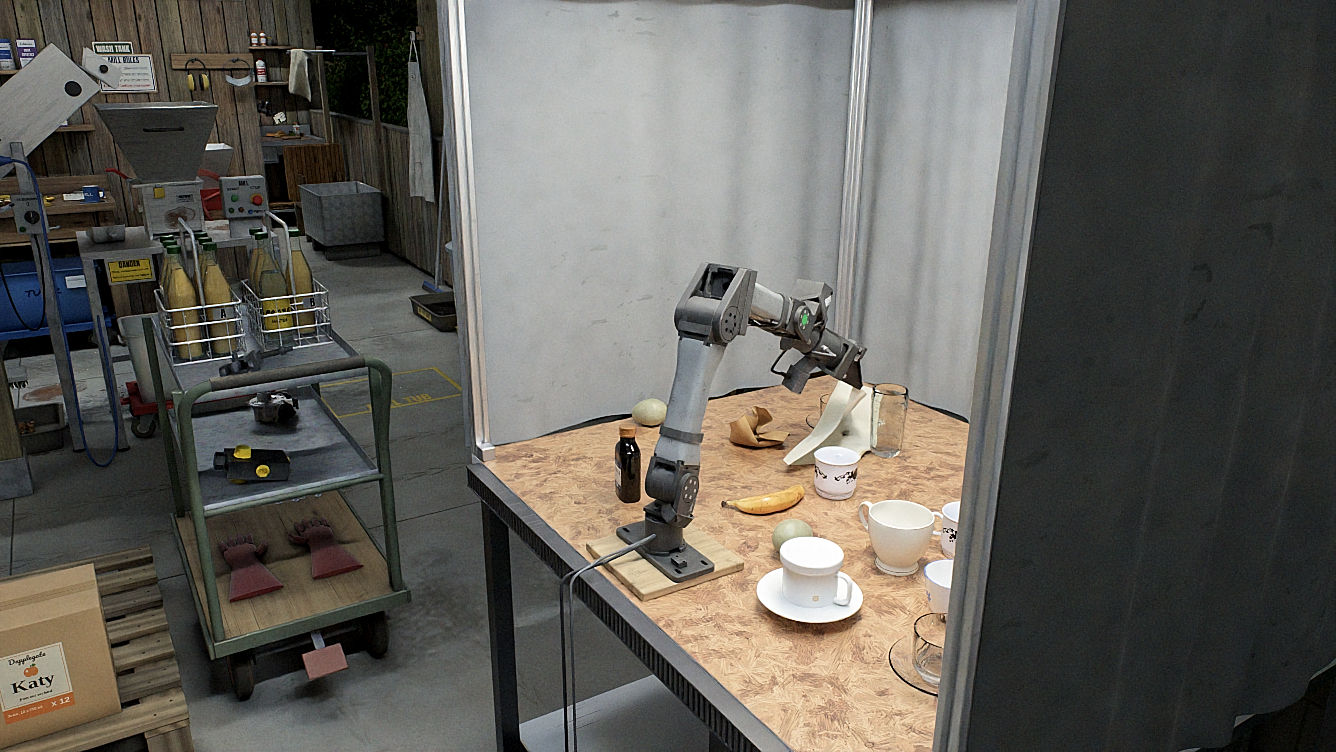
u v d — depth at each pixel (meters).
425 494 3.867
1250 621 1.072
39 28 5.588
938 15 2.011
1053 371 0.775
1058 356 0.772
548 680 2.728
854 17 2.147
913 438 2.023
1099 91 0.703
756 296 1.558
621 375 2.125
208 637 2.453
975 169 1.993
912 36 2.071
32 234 3.952
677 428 1.486
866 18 2.140
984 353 0.782
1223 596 1.050
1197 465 0.936
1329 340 1.013
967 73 1.969
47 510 3.728
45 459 4.192
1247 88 0.808
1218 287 0.869
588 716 2.223
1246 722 1.252
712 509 1.709
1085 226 0.740
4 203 5.473
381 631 2.744
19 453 3.804
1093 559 0.865
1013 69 0.714
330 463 2.680
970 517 0.829
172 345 2.517
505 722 2.124
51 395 4.960
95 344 5.757
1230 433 0.942
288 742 2.482
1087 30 0.681
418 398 4.928
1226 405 0.924
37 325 5.566
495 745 2.473
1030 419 0.781
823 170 2.266
